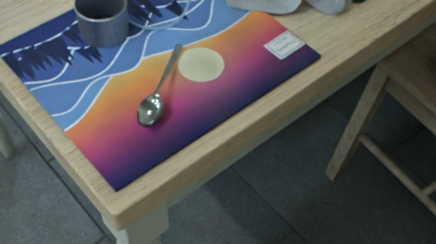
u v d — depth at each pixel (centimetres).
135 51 63.3
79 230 136.7
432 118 105.4
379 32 66.2
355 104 160.5
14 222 137.7
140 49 63.5
